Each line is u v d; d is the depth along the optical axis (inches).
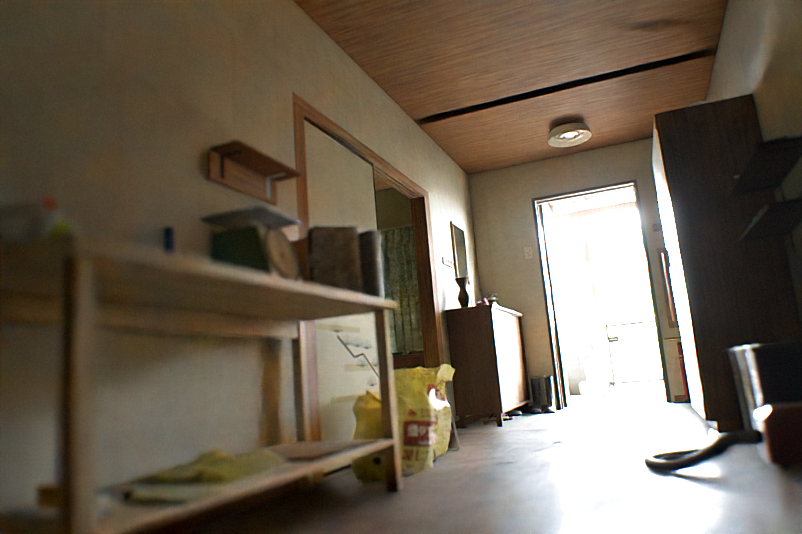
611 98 179.48
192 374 78.55
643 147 215.57
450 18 131.98
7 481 53.14
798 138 90.04
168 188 79.46
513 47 146.28
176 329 73.50
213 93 91.71
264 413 91.99
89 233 66.32
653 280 207.82
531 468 99.30
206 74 90.69
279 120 109.27
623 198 307.34
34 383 57.34
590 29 140.44
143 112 76.96
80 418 41.09
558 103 180.40
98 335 65.46
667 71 164.31
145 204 75.10
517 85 166.70
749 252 120.65
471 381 179.02
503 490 83.52
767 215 96.47
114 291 59.64
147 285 57.86
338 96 135.18
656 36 145.39
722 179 124.67
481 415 206.79
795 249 111.83
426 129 192.34
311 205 118.87
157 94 79.90
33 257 43.11
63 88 65.52
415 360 182.35
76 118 66.72
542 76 162.45
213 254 76.73
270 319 92.89
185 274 54.02
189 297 67.32
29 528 43.68
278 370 97.31
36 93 62.11
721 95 158.95
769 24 103.79
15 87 59.81
